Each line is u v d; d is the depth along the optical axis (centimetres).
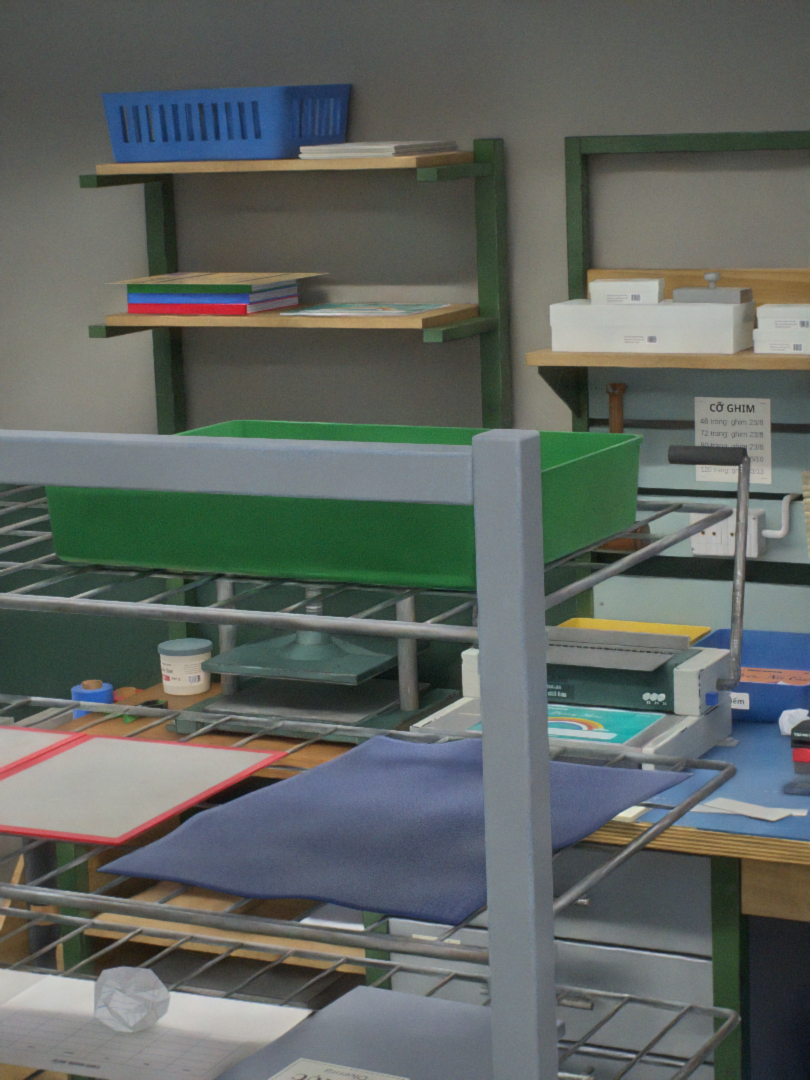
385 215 431.2
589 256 412.7
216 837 169.9
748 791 339.0
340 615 449.7
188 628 458.2
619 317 393.7
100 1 449.5
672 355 387.4
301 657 415.7
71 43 453.9
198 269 450.2
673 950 333.4
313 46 431.6
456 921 151.3
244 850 166.9
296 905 437.2
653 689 358.1
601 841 330.3
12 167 464.6
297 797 179.2
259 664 413.1
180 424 452.4
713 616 412.0
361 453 139.3
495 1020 142.0
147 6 445.3
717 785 179.9
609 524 168.4
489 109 418.7
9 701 214.0
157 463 145.6
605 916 337.2
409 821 171.6
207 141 413.3
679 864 330.7
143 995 187.3
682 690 356.1
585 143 406.7
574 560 426.5
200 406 455.3
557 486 160.2
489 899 140.7
